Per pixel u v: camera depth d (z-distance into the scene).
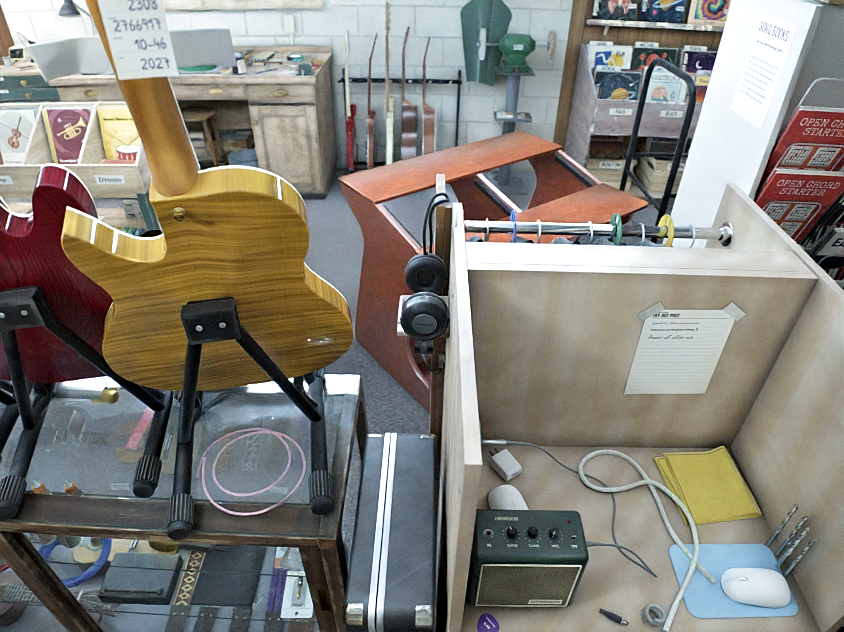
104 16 0.386
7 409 1.030
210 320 0.757
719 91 1.698
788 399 0.901
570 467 1.039
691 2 3.693
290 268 0.782
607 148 4.153
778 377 0.930
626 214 2.247
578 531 0.768
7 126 2.396
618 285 0.849
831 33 1.360
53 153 2.452
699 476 1.016
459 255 0.861
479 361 0.949
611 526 0.939
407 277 1.033
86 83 3.457
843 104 1.468
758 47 1.479
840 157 1.465
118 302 0.761
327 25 3.867
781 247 0.929
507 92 3.850
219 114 4.233
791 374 0.895
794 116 1.370
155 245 0.722
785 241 0.919
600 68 3.636
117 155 2.463
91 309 0.883
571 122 4.169
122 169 2.287
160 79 0.537
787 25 1.348
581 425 1.043
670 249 0.895
